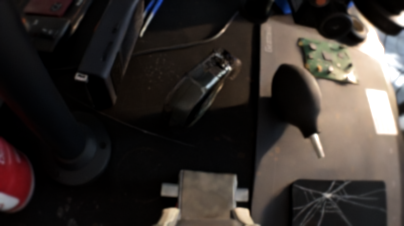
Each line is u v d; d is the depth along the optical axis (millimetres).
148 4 353
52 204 220
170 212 179
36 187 223
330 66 341
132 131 270
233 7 378
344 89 344
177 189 236
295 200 254
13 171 182
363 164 296
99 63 219
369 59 388
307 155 288
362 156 301
